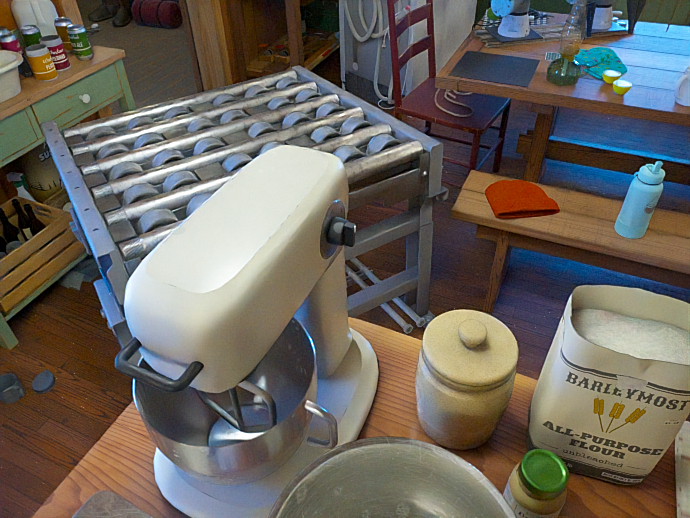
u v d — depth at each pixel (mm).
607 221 1869
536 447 694
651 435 607
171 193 1465
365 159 1553
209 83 3630
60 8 2394
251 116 1838
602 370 572
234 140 1748
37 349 2093
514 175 2919
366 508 636
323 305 698
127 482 707
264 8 3810
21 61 1853
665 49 2209
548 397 636
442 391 654
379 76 3458
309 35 3968
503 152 3102
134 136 1801
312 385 590
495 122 3376
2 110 1810
